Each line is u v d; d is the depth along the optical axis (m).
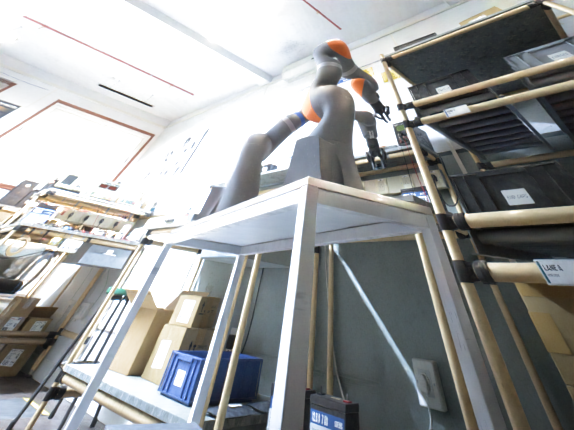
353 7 2.751
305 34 3.072
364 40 2.966
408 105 0.874
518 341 0.703
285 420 0.217
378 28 2.927
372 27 2.924
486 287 0.842
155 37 3.294
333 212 0.522
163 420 0.702
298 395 0.231
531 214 0.472
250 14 2.637
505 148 1.094
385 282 1.003
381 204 0.454
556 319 0.404
